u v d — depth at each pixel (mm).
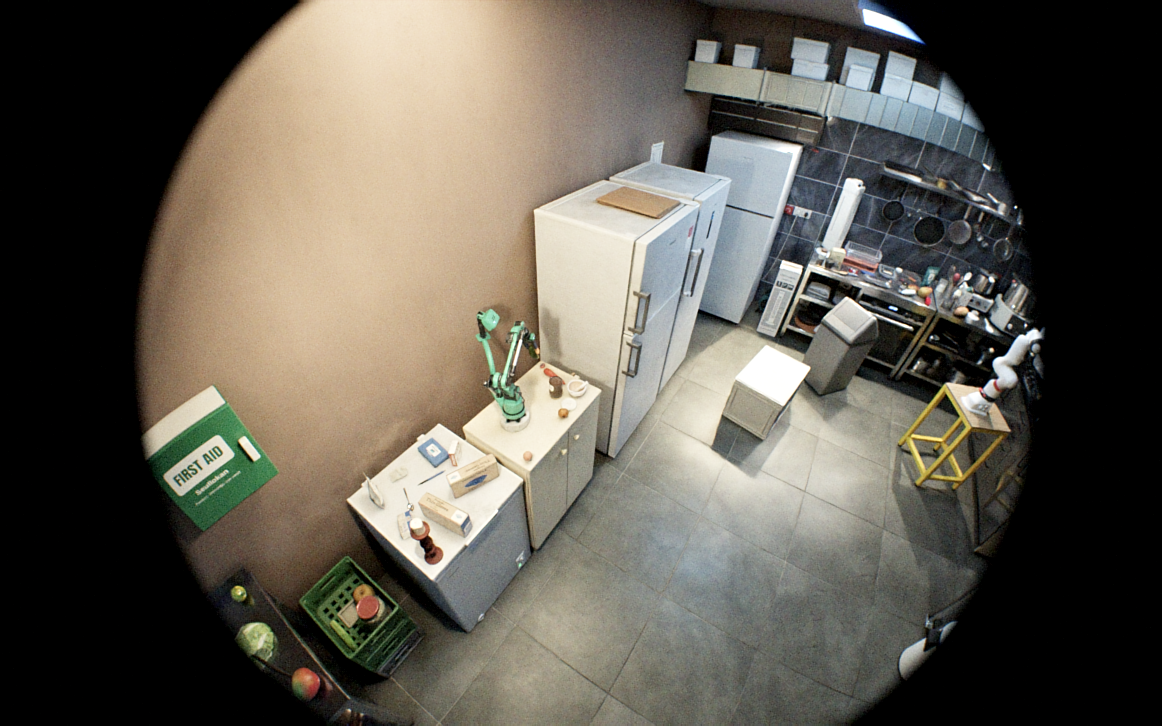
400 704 1696
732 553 2410
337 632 1624
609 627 2065
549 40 1692
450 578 1573
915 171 3142
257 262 1082
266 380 1237
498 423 1943
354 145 1195
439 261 1704
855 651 1938
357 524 1860
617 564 2339
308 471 1510
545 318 2460
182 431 940
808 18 2561
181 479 949
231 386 1138
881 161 3288
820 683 1825
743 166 3407
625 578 2276
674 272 2337
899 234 3512
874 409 3425
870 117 2523
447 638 1968
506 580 2152
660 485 2771
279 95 940
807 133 3368
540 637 2009
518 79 1649
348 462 1680
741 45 2703
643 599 2187
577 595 2190
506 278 2139
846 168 3490
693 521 2572
